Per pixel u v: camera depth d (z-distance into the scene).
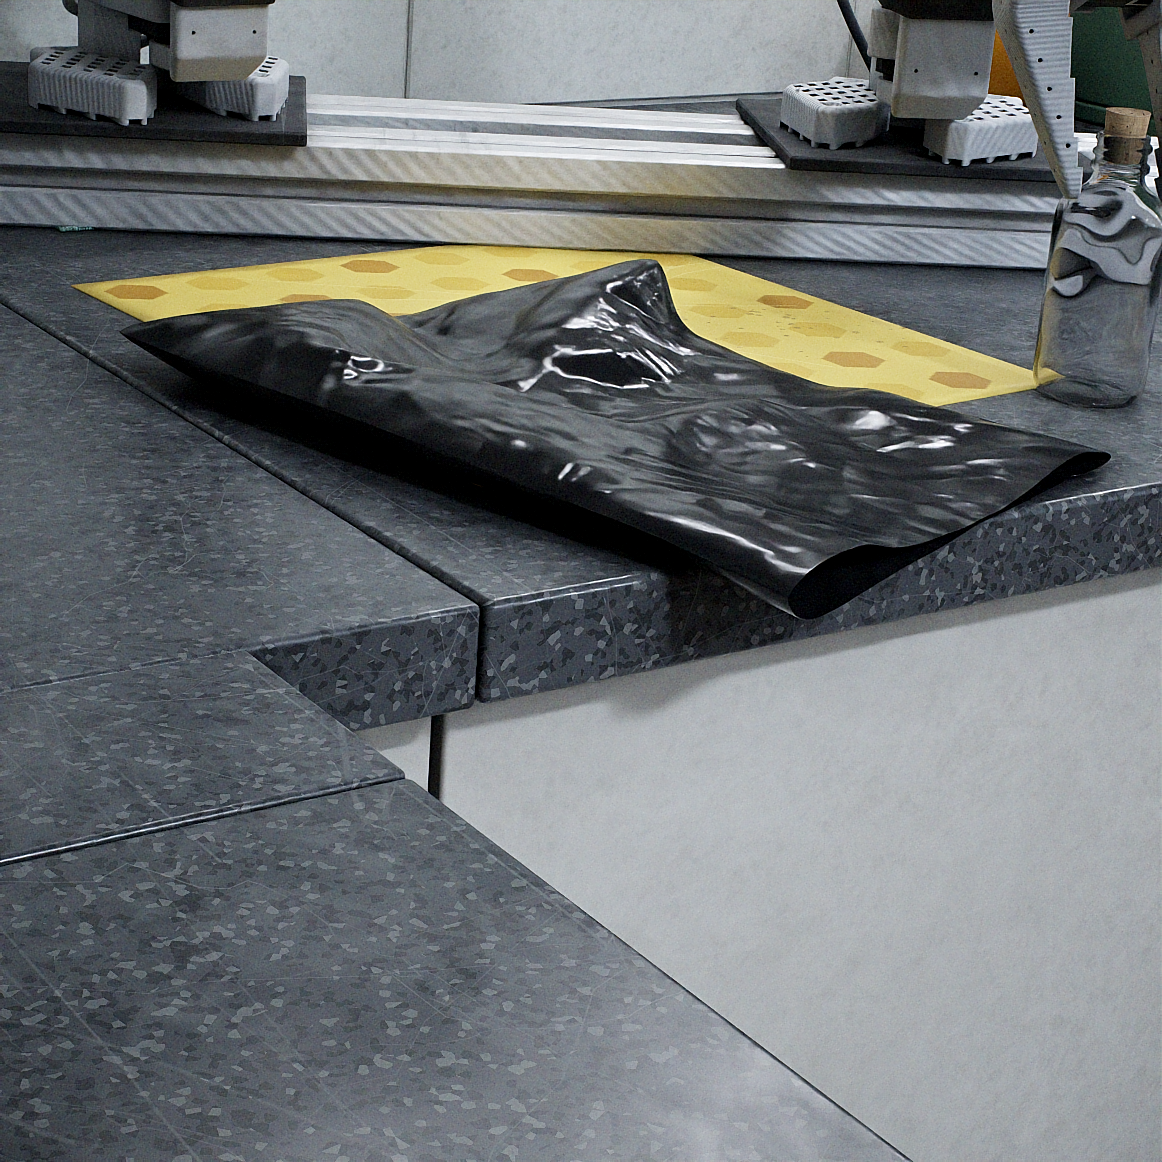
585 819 0.718
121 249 0.983
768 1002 0.789
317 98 1.101
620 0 1.348
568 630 0.666
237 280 0.947
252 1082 0.427
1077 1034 0.889
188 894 0.488
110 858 0.500
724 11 1.390
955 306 0.989
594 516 0.691
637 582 0.675
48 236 0.995
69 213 1.005
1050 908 0.856
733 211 1.041
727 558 0.666
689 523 0.679
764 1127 0.424
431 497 0.724
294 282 0.950
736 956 0.774
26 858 0.500
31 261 0.955
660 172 1.025
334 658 0.625
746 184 1.031
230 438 0.764
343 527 0.695
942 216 1.052
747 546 0.670
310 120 1.077
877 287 1.010
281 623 0.625
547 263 1.008
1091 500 0.769
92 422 0.769
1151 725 0.854
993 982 0.852
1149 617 0.834
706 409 0.787
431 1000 0.457
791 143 1.044
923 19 0.987
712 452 0.763
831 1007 0.808
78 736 0.553
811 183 1.033
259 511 0.703
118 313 0.892
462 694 0.652
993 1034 0.861
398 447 0.736
